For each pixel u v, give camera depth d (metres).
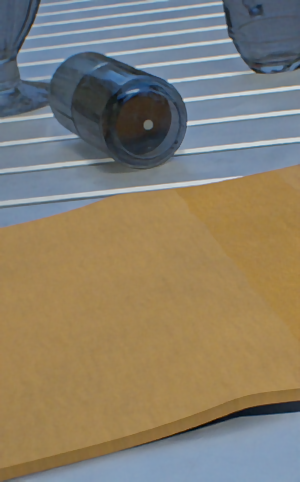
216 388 0.346
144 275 0.435
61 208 0.544
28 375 0.377
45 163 0.617
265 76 0.731
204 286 0.418
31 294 0.440
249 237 0.464
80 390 0.362
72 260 0.466
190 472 0.319
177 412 0.339
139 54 0.845
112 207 0.512
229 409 0.338
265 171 0.554
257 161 0.570
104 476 0.323
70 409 0.352
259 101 0.676
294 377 0.348
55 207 0.546
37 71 0.838
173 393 0.349
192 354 0.369
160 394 0.351
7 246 0.493
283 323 0.385
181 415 0.337
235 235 0.468
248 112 0.657
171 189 0.530
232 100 0.687
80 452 0.331
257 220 0.482
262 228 0.472
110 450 0.333
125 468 0.325
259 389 0.341
